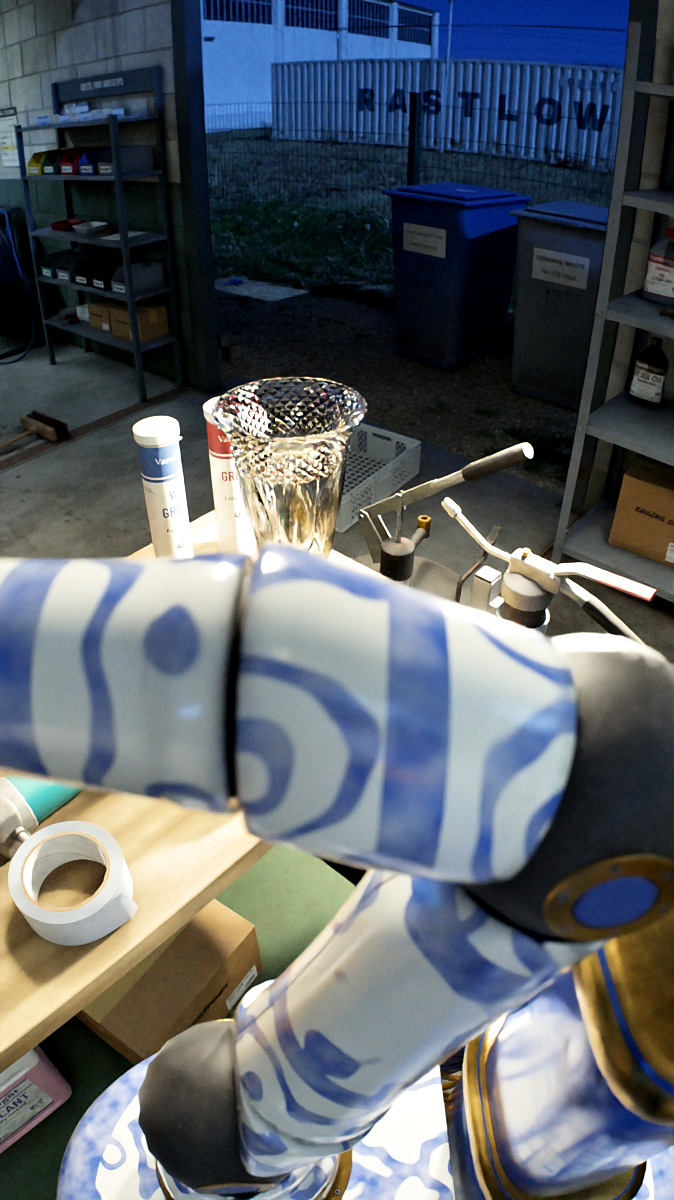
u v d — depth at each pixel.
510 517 2.893
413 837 0.175
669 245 1.981
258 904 1.415
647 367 2.288
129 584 0.183
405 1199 0.453
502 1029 0.426
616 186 1.781
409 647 0.178
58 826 0.648
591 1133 0.276
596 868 0.174
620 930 0.189
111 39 3.089
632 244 2.241
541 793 0.175
